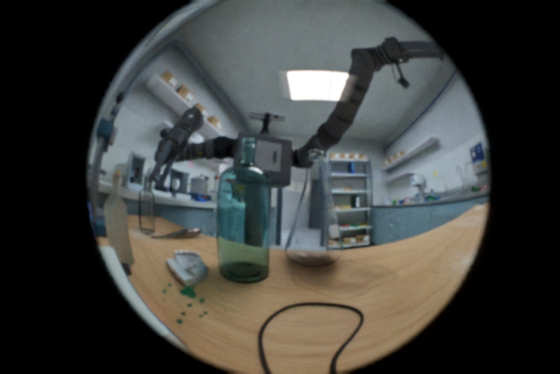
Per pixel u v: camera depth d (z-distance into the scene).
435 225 0.702
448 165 0.810
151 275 0.067
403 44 0.075
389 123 2.189
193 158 0.575
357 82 0.270
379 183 2.780
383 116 2.031
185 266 0.129
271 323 0.072
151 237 0.182
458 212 0.375
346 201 2.828
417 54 0.082
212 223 0.869
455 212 0.421
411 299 0.051
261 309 0.095
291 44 0.956
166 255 0.147
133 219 0.215
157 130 0.754
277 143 0.748
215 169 1.844
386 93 1.431
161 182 0.283
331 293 0.128
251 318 0.076
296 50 1.047
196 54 0.815
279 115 0.772
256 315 0.083
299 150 0.758
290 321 0.077
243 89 1.719
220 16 0.367
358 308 0.082
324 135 0.476
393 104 1.610
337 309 0.091
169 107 0.824
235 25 0.576
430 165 1.250
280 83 1.644
